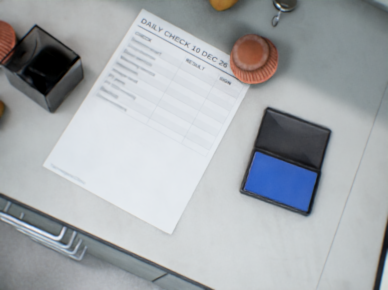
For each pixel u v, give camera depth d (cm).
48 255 162.1
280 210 82.1
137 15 87.6
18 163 78.8
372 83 90.0
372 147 86.9
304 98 87.6
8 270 159.5
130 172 80.4
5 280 158.6
